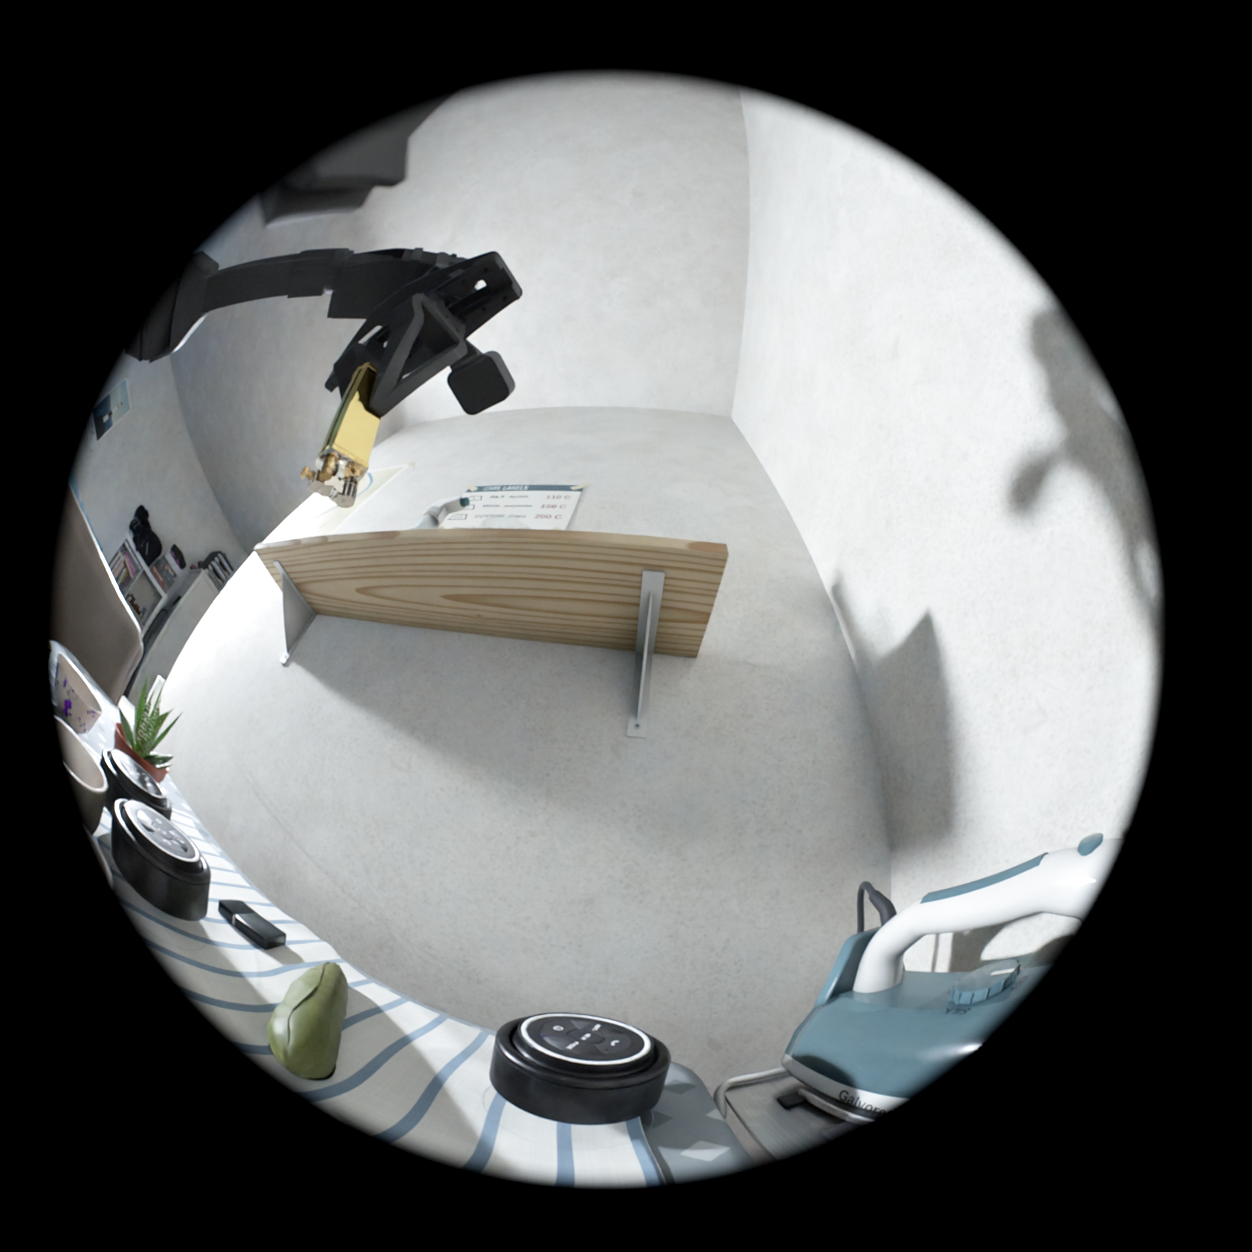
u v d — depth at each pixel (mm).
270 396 1077
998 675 157
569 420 1126
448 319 129
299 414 1229
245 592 562
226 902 75
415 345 149
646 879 266
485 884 258
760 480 790
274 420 1220
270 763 307
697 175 383
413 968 184
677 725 373
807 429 558
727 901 245
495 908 243
